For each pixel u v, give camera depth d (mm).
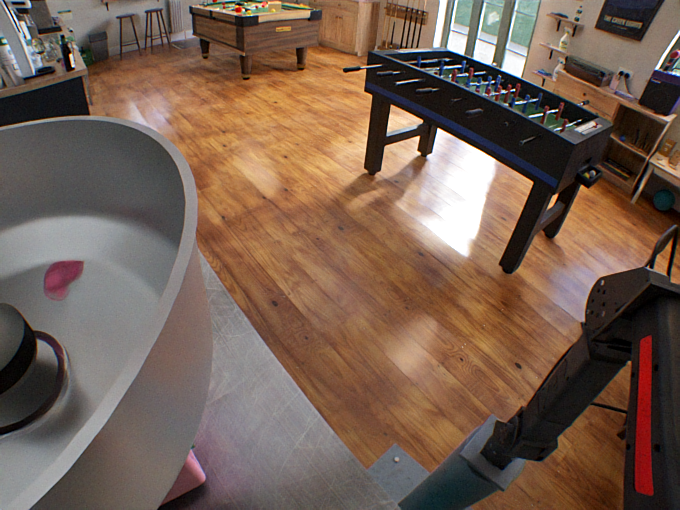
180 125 3322
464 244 2296
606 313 307
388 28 5054
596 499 1161
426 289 2000
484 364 1666
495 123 1756
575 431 1391
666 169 2556
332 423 1433
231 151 2970
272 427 521
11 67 1636
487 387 1575
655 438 204
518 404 1508
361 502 445
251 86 4165
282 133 3250
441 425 1440
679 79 2397
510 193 2794
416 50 2393
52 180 432
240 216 2357
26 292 420
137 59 5283
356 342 1731
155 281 443
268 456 487
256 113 3562
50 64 2052
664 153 2793
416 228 2379
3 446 278
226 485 449
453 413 1481
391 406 1501
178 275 213
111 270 465
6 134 373
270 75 4504
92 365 360
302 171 2792
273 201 2493
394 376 1608
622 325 302
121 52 5219
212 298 692
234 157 2899
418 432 1416
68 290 432
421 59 2494
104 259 472
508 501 1184
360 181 2739
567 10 3092
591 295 351
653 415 213
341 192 2618
